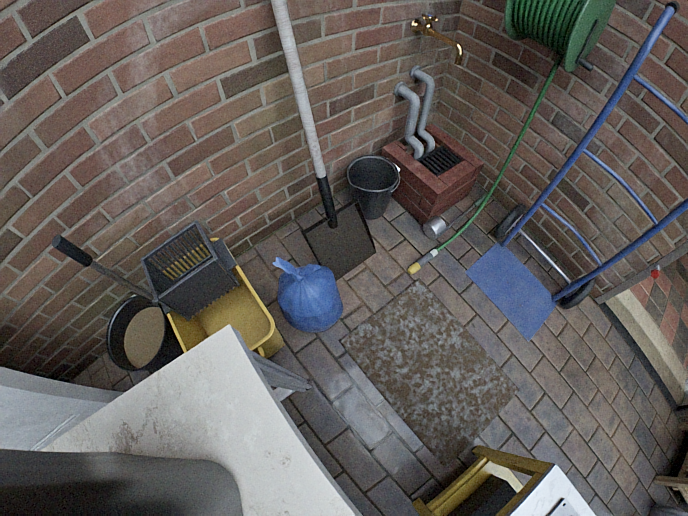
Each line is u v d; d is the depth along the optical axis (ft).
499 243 4.131
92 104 1.412
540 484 1.491
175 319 2.677
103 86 1.384
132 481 0.419
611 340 3.445
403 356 3.421
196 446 0.886
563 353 3.401
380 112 3.648
